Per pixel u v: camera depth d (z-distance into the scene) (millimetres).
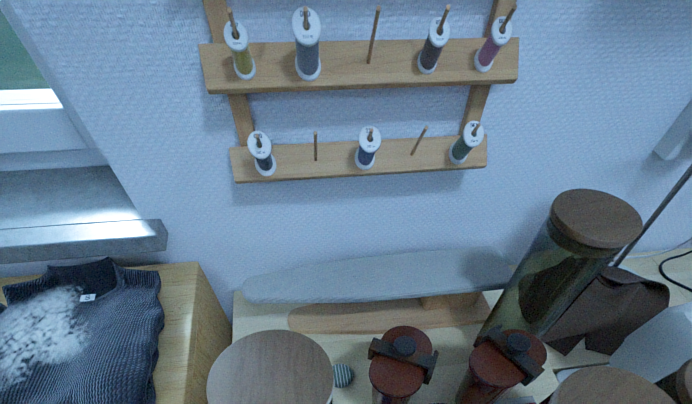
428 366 421
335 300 530
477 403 492
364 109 440
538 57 420
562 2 378
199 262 610
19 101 504
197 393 507
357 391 563
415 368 433
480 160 485
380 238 627
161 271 575
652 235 736
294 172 458
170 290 554
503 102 458
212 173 479
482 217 622
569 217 362
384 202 563
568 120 493
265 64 362
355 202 555
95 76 371
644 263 742
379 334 624
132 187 479
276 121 436
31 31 335
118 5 329
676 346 406
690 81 472
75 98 385
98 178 571
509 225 648
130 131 420
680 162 585
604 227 355
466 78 391
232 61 358
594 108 484
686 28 418
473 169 536
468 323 633
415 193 557
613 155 553
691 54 443
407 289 537
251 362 259
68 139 532
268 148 403
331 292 529
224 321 707
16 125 507
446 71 387
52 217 517
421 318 628
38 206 529
